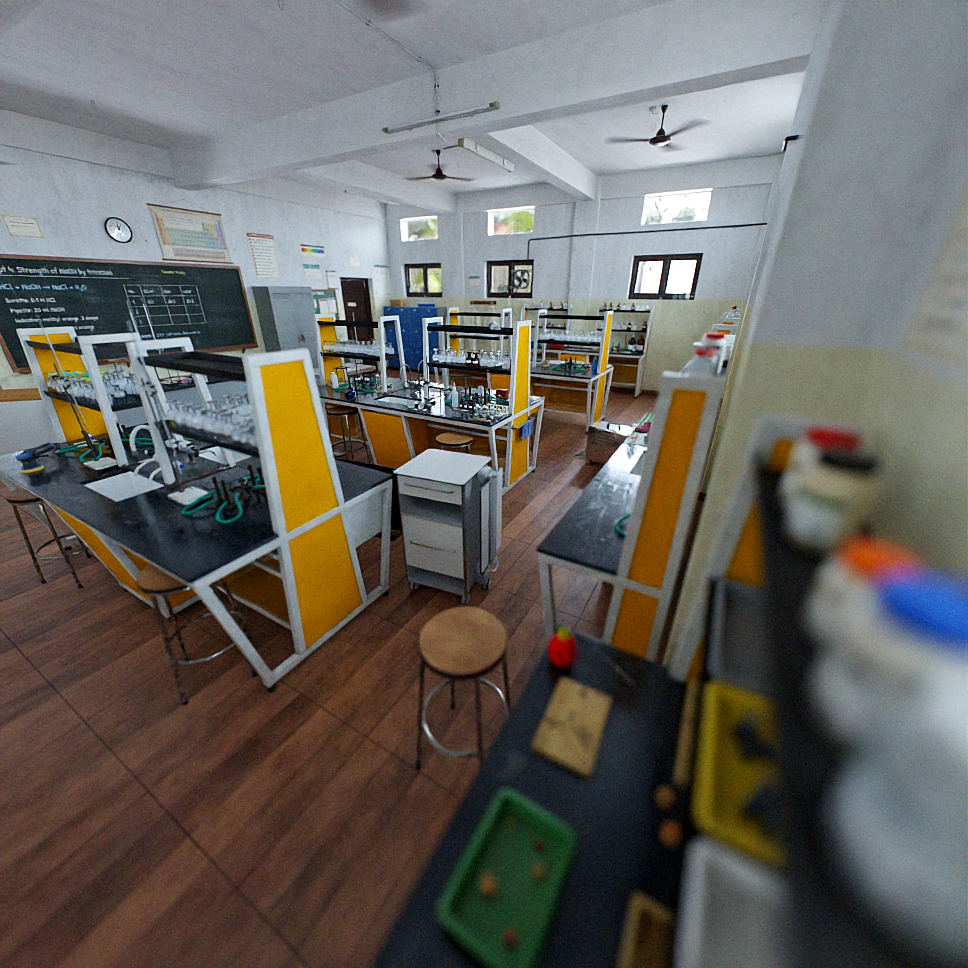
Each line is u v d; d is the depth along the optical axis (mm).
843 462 535
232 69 3686
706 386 1230
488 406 3806
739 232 6480
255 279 7232
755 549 944
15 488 2856
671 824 831
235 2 2831
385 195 6924
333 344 4868
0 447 4450
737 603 962
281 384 1745
